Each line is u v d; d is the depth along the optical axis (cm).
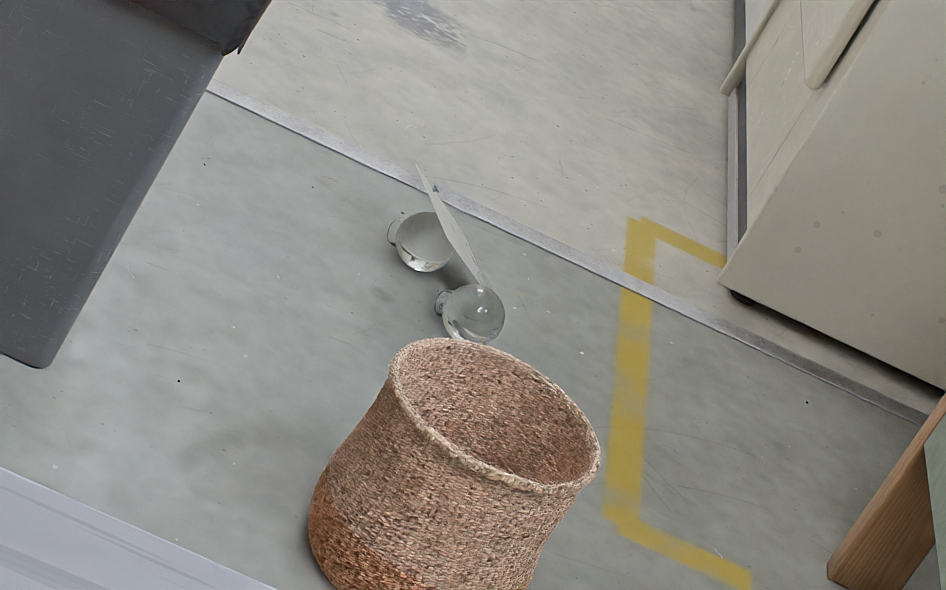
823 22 365.0
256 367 297.8
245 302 308.3
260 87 355.9
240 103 348.7
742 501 323.5
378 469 264.3
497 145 375.2
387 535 264.1
